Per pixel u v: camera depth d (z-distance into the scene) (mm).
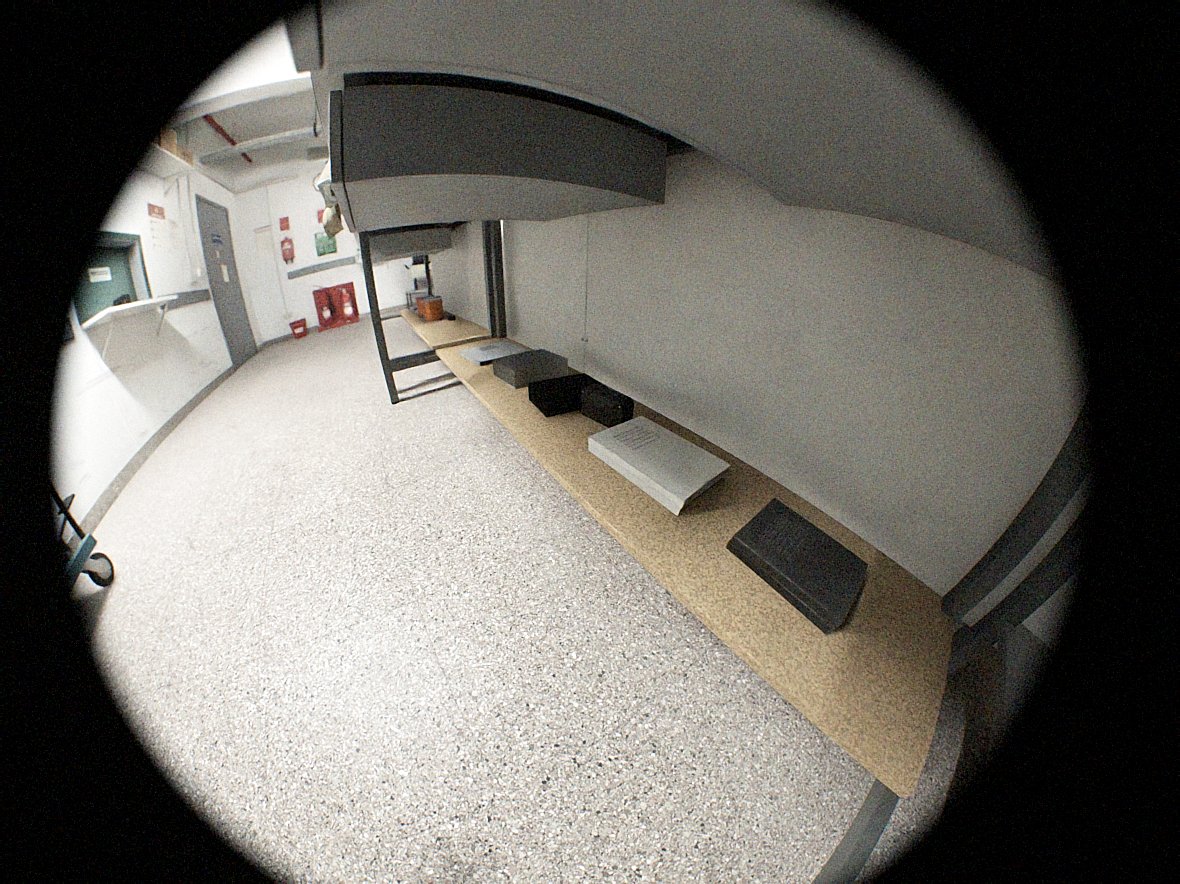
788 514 437
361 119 185
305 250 2962
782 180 222
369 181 241
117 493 574
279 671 355
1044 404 127
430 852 185
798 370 492
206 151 987
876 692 209
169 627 311
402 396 1373
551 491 838
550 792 285
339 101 158
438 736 339
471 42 68
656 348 783
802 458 536
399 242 1392
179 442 1025
